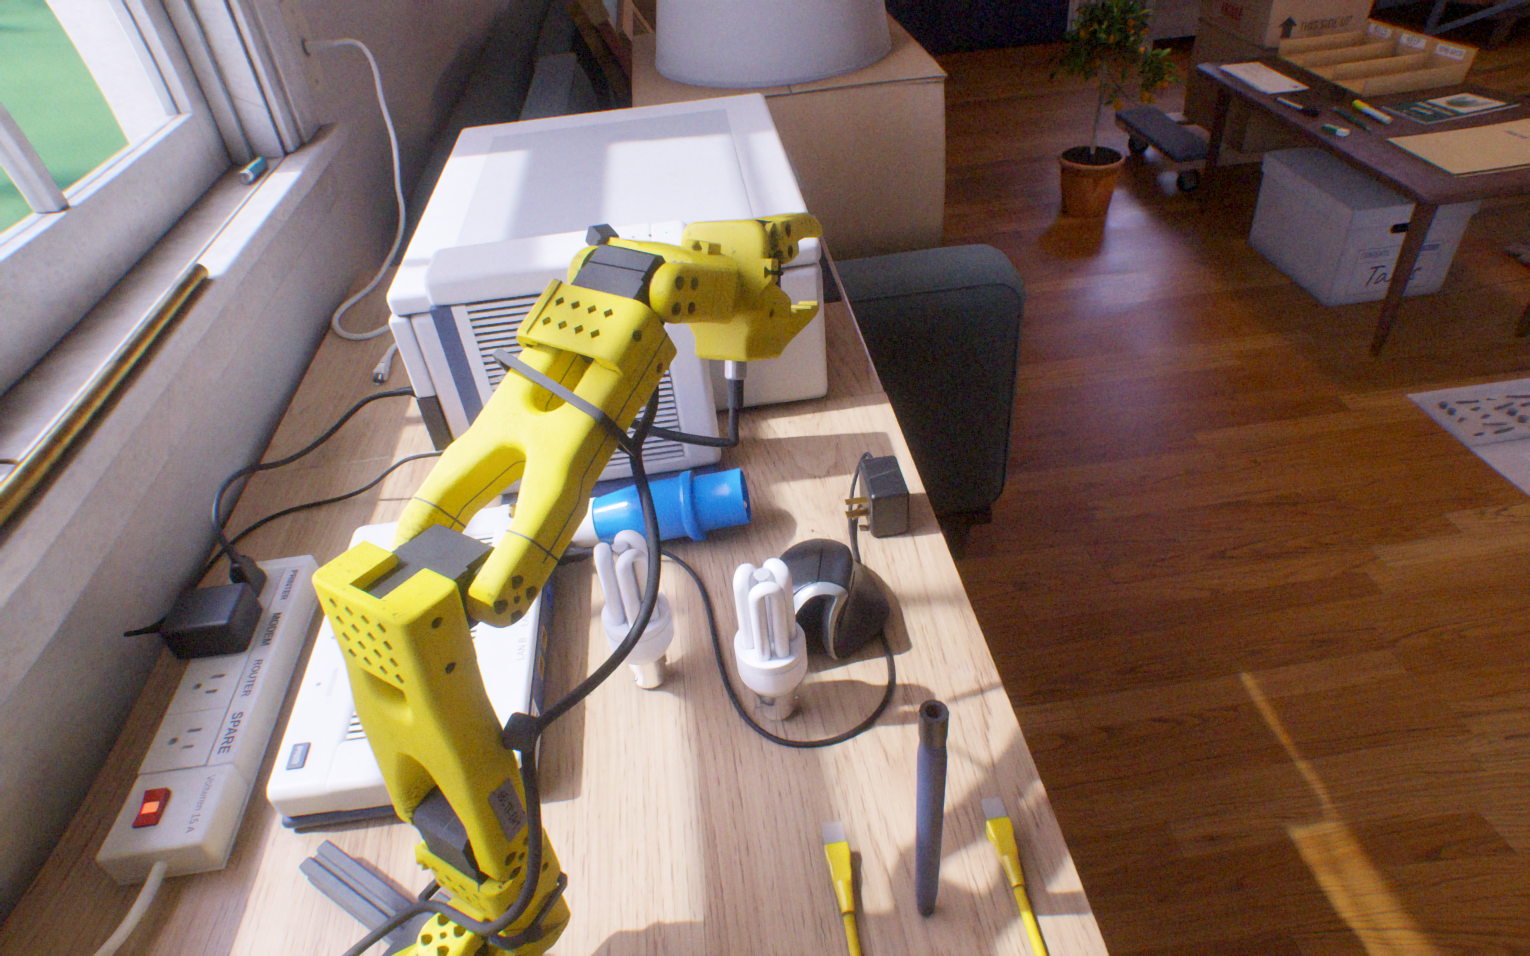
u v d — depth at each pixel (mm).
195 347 800
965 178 3218
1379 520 1751
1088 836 1310
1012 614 1645
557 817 548
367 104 1372
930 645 626
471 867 375
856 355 925
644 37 1663
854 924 481
